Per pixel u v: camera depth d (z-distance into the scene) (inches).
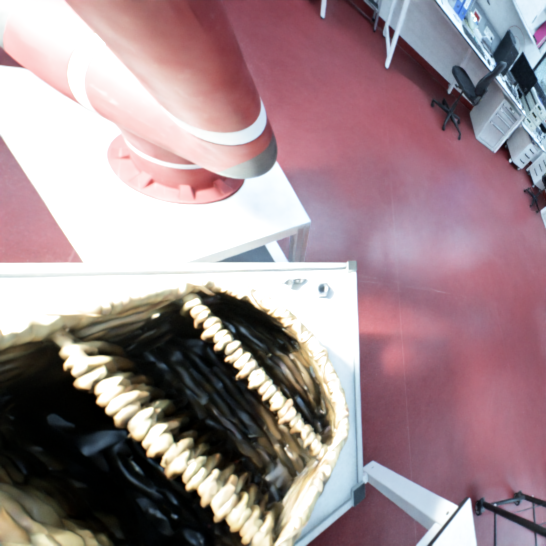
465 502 21.86
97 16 6.40
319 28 73.76
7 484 7.15
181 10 7.14
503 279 105.50
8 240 24.83
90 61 10.41
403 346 55.45
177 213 19.15
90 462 10.26
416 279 66.20
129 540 9.24
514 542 58.95
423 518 22.83
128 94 11.13
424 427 52.08
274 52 58.09
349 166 62.82
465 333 73.42
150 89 8.81
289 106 55.78
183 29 7.45
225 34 8.69
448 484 51.48
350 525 36.98
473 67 133.03
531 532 64.30
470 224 101.02
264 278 17.83
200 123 10.37
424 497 25.24
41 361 8.14
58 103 16.66
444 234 84.09
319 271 21.02
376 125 77.56
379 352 50.57
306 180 52.26
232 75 9.64
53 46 9.85
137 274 13.46
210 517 12.06
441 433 54.68
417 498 25.54
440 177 96.39
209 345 14.04
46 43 9.76
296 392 16.47
